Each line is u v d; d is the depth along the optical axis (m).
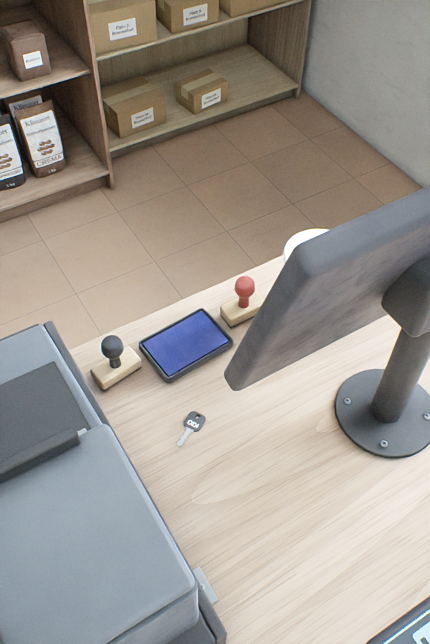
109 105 2.500
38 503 0.512
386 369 0.741
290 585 0.682
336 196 2.472
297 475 0.760
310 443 0.787
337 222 2.380
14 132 2.337
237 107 2.728
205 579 0.682
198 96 2.618
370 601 0.673
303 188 2.500
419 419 0.804
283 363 0.704
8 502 0.512
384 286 0.615
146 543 0.493
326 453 0.779
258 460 0.772
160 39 2.345
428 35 2.193
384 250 0.489
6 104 2.256
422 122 2.376
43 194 2.324
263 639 0.649
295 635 0.652
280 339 0.581
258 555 0.701
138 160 2.599
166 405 0.818
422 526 0.724
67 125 2.583
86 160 2.444
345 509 0.735
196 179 2.528
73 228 2.346
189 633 0.555
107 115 2.557
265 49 2.937
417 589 0.681
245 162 2.598
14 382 0.636
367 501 0.741
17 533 0.497
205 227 2.357
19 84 2.054
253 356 0.614
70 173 2.394
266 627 0.656
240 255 2.268
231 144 2.672
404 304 0.621
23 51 1.993
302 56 2.726
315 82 2.835
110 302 2.126
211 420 0.805
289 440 0.789
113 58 2.734
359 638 0.651
